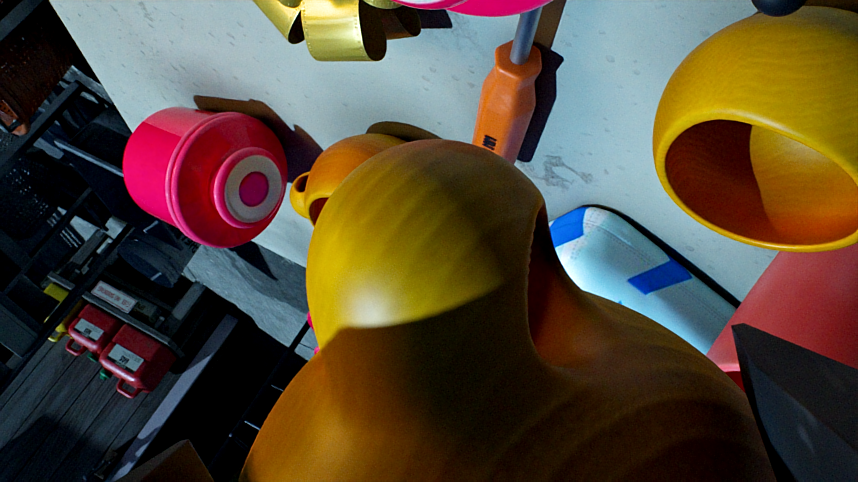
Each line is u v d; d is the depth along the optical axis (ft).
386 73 1.567
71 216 11.651
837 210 1.018
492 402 0.300
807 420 0.244
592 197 1.544
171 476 0.373
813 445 0.246
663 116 0.967
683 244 1.514
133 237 11.858
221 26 1.749
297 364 17.929
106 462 15.428
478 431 0.300
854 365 1.035
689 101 0.918
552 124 1.426
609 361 0.331
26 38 9.065
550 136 1.458
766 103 0.848
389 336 0.291
